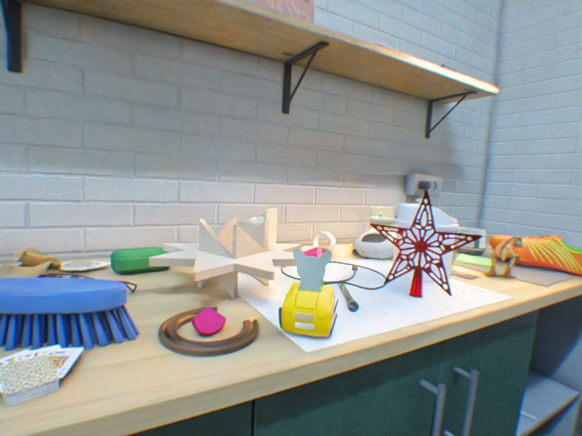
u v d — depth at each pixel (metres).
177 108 0.849
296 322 0.425
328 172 1.110
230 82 0.907
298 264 0.458
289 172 1.037
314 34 0.779
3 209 0.699
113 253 0.677
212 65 0.877
